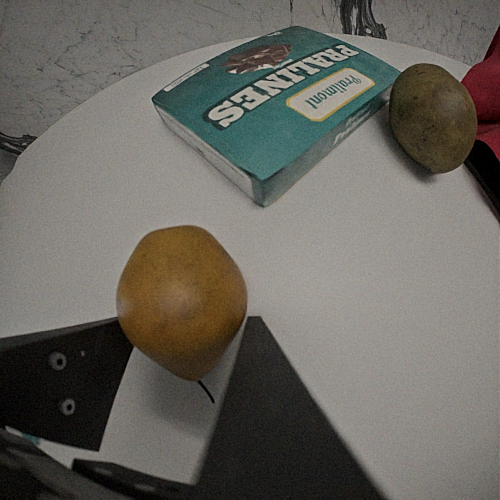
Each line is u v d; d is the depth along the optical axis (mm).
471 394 77
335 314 110
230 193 133
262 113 103
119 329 78
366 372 99
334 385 100
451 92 62
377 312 106
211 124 105
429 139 86
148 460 96
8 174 214
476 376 80
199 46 188
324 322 109
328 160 131
